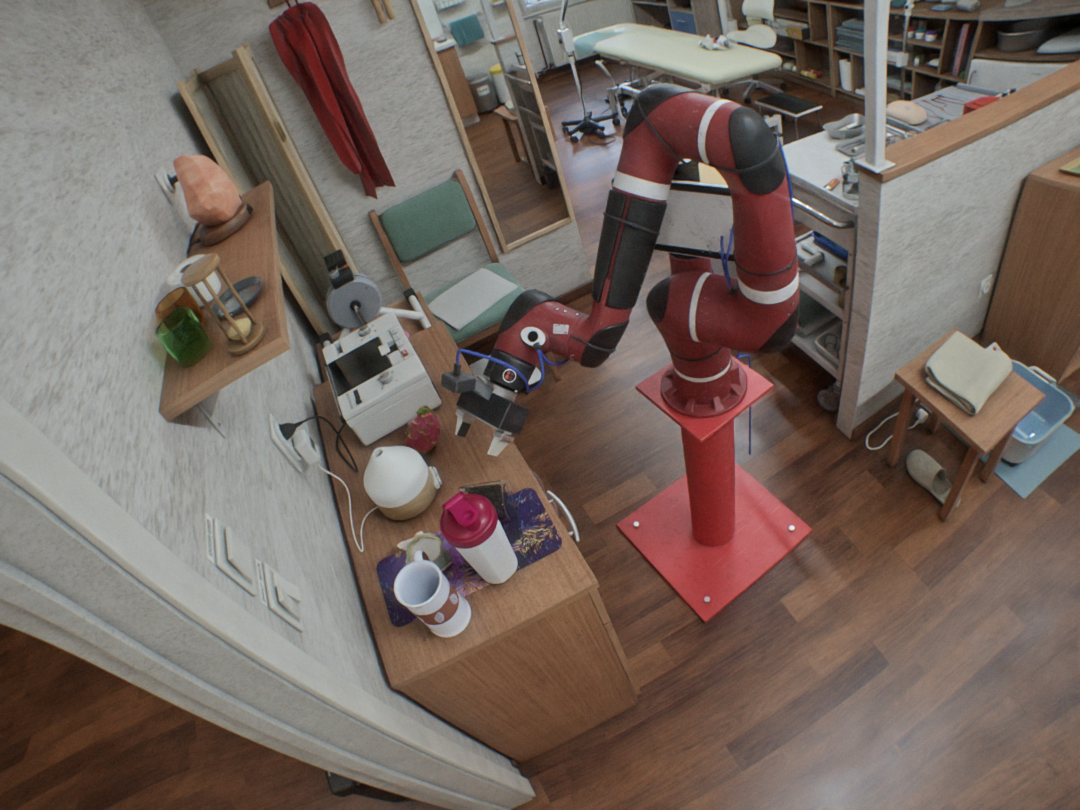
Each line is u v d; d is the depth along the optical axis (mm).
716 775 1376
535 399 2525
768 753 1373
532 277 2747
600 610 1100
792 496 1897
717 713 1499
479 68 2033
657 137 810
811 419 2079
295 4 1625
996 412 1369
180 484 654
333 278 1639
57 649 2236
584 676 1278
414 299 1932
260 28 1626
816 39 3785
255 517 842
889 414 1982
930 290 1647
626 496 2086
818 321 2100
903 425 1681
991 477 1676
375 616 1068
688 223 1066
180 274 810
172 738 1804
